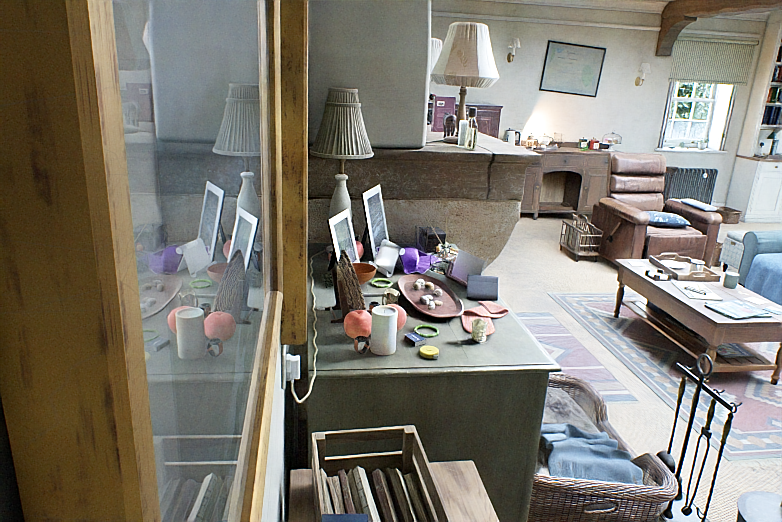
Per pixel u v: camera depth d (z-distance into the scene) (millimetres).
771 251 4707
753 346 3988
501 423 1554
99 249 84
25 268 82
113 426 92
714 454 2790
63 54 75
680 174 7777
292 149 1069
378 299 1895
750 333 3313
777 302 4392
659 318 4039
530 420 1564
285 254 1130
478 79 2534
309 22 2248
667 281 3852
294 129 1058
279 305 688
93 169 80
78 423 91
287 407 1728
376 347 1516
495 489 1622
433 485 1118
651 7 7106
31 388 88
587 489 1983
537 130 7432
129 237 91
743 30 7398
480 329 1600
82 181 80
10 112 76
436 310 1804
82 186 80
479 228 2611
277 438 1084
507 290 4833
